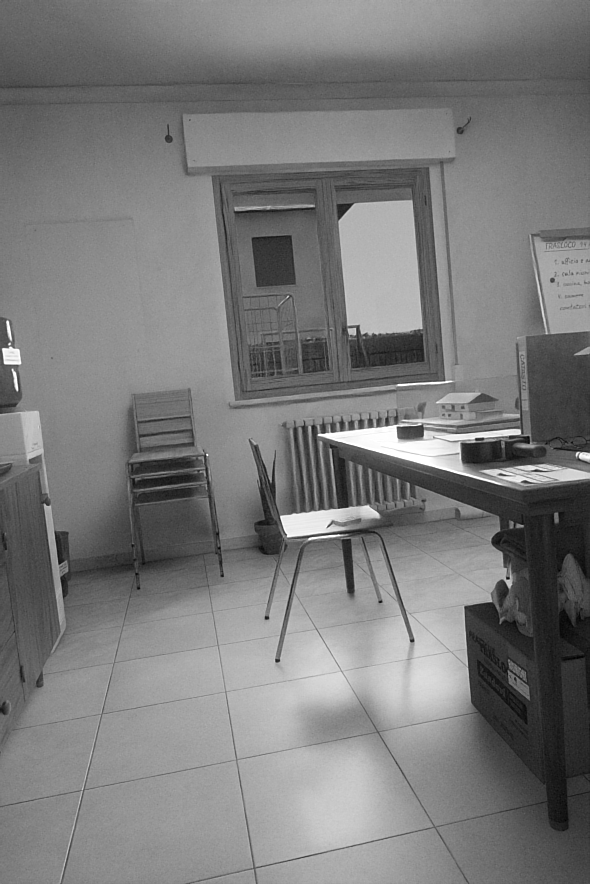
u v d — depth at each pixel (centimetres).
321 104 390.9
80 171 368.6
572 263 387.4
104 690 219.7
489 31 343.8
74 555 382.5
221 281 387.2
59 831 148.7
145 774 168.0
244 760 170.0
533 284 424.1
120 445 383.0
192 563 374.7
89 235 371.8
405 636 240.3
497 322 421.3
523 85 410.3
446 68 381.1
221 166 374.1
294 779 159.7
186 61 344.1
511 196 417.2
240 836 141.1
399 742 171.3
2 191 361.9
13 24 296.4
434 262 410.9
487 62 378.6
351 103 394.2
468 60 373.8
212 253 385.2
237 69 358.0
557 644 129.3
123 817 151.5
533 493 120.5
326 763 165.1
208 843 139.9
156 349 383.0
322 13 311.8
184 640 257.7
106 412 380.3
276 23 316.5
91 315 375.0
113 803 157.2
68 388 375.5
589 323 384.1
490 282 418.5
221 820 147.0
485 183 413.3
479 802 144.6
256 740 179.1
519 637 160.0
